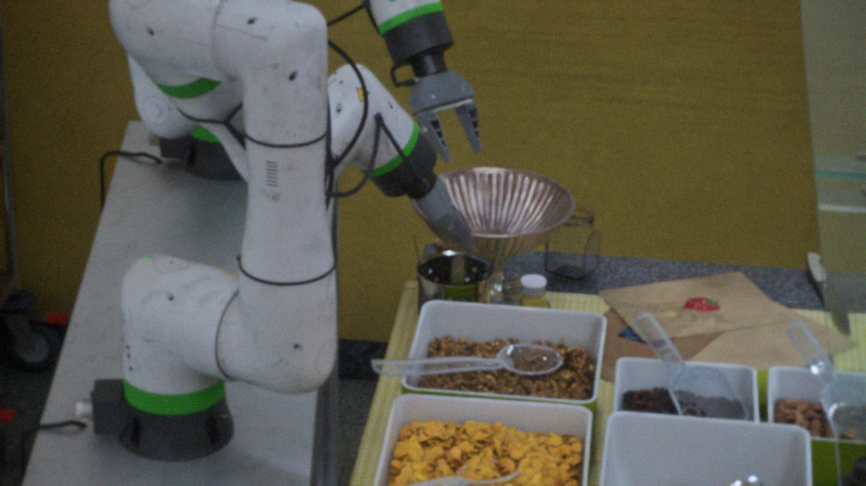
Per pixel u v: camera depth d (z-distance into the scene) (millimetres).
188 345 2984
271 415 3194
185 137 3922
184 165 3930
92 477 3039
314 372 2947
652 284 3643
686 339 3469
